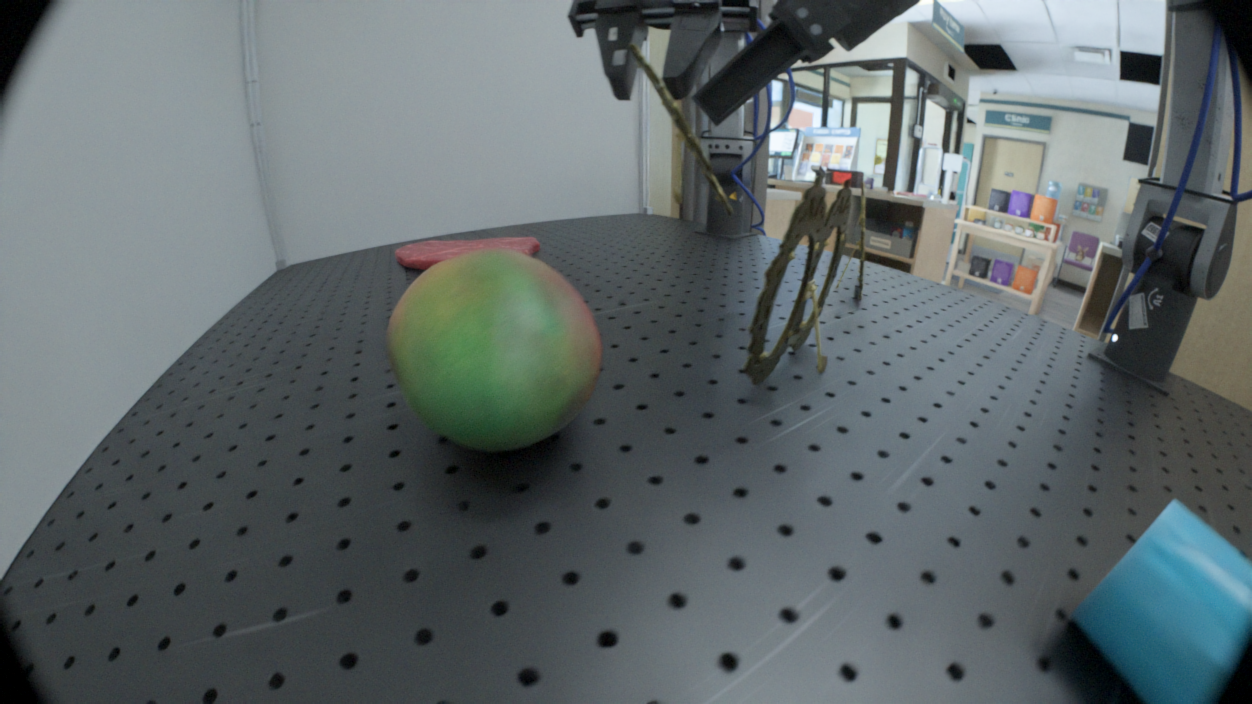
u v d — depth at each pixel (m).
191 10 0.262
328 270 0.577
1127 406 0.189
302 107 0.565
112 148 0.176
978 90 4.545
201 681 0.068
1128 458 0.143
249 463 0.161
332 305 0.397
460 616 0.108
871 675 0.087
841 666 0.092
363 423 0.199
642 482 0.165
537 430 0.146
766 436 0.191
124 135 0.190
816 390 0.229
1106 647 0.061
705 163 0.218
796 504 0.150
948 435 0.183
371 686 0.083
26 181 0.093
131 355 0.206
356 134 0.644
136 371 0.210
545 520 0.146
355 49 0.571
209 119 0.357
